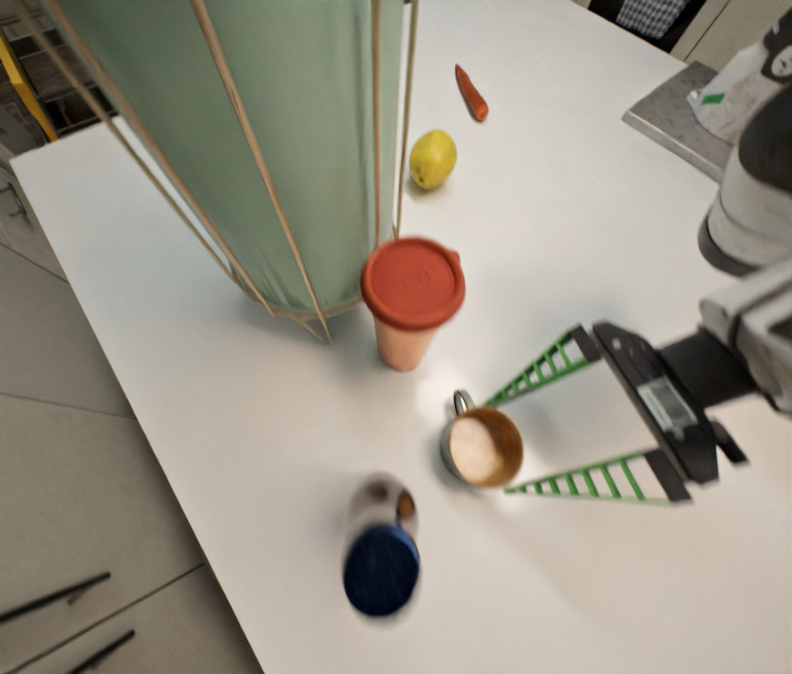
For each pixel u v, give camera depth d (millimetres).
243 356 376
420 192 495
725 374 190
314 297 280
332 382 369
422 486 330
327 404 358
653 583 306
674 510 333
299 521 312
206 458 330
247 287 326
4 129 1211
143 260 421
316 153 172
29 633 374
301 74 137
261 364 373
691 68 648
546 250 462
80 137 506
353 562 112
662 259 466
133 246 429
